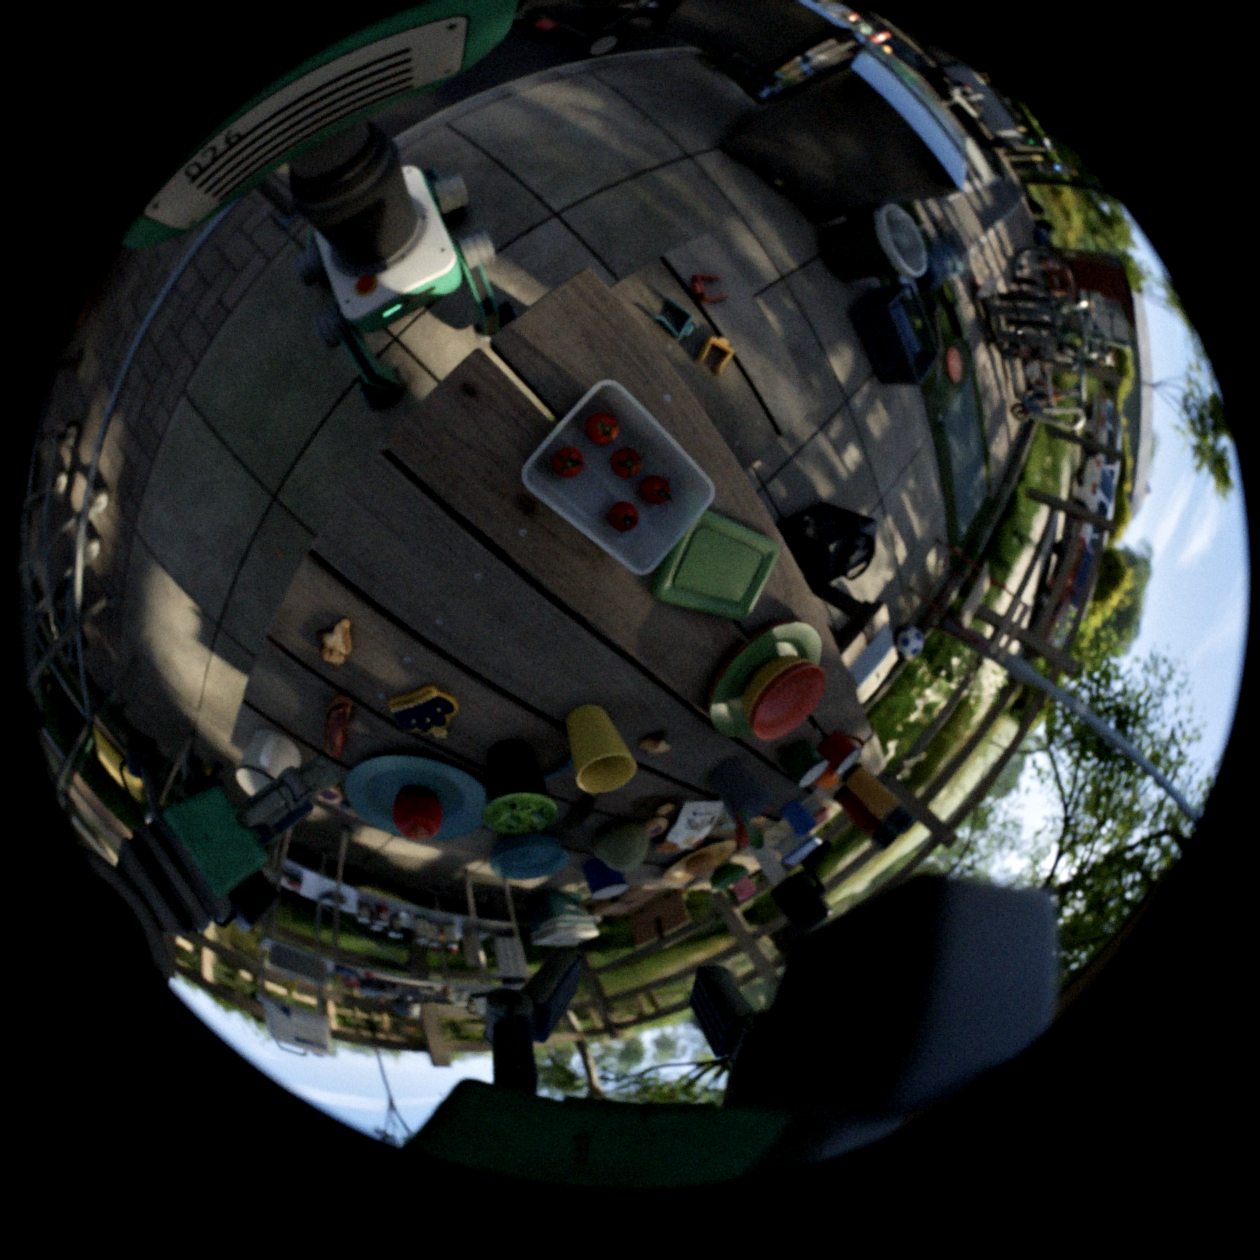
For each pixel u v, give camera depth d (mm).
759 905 4317
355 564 309
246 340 528
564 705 465
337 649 317
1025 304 1111
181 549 627
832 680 686
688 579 440
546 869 554
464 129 466
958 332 1374
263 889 81
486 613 380
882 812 813
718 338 616
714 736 607
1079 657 2121
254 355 565
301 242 468
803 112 385
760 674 512
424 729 396
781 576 510
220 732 867
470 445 311
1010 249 1345
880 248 771
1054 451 2351
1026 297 933
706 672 531
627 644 460
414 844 1472
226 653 815
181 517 598
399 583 334
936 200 977
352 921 1516
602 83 466
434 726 400
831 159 547
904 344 1061
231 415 598
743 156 715
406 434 285
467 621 376
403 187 262
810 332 1148
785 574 512
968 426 1756
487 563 361
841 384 1286
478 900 1899
